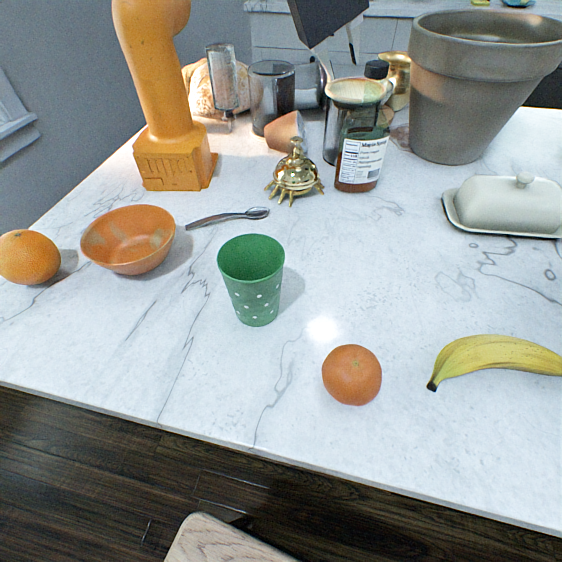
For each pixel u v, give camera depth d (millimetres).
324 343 396
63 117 1774
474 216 505
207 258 493
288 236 523
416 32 534
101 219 475
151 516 1037
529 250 495
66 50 1722
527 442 321
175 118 550
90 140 1978
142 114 2398
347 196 591
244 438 327
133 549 984
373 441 323
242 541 486
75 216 564
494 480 300
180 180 591
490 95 520
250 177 637
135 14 438
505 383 360
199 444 1173
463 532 1000
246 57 2485
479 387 357
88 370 377
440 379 334
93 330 412
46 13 1586
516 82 503
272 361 381
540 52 465
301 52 1858
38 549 987
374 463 311
